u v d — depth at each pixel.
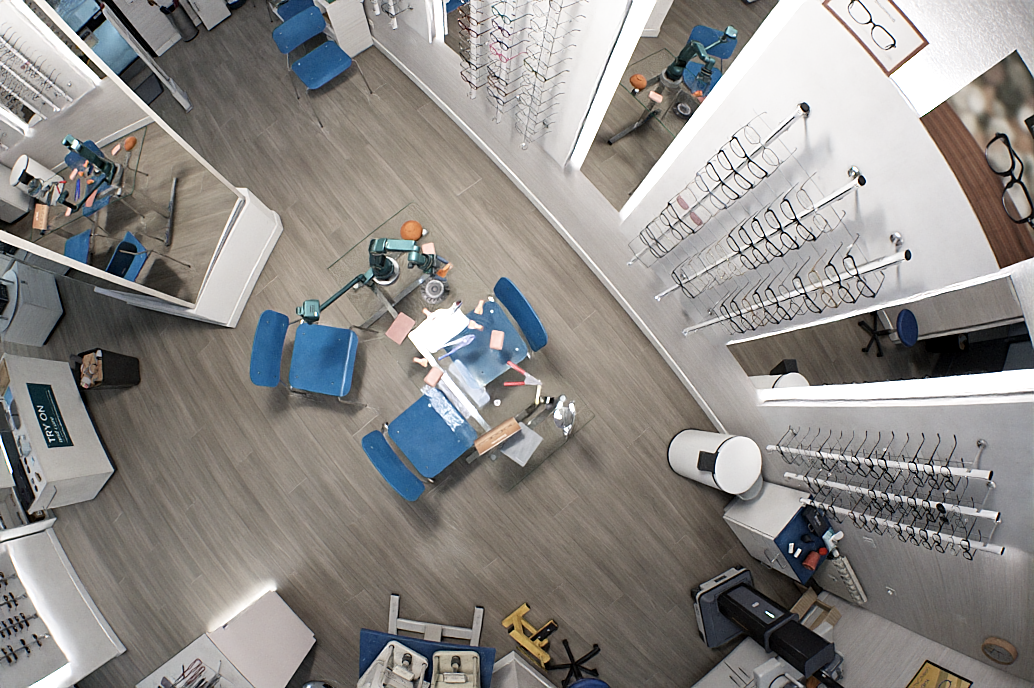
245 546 2.608
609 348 2.976
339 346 2.398
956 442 0.863
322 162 2.975
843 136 0.790
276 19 3.102
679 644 2.760
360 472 2.754
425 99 3.096
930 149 0.582
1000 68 0.305
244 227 2.437
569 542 2.805
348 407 2.797
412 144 3.041
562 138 1.964
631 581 2.800
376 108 3.058
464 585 2.716
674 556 2.843
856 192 0.864
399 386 2.840
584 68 1.444
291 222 2.905
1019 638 0.685
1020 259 0.481
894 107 0.604
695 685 2.703
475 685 1.681
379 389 2.827
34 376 1.997
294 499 2.690
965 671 1.069
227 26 3.080
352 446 2.769
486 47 1.833
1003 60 0.287
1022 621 0.679
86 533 2.424
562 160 2.122
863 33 0.548
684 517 2.881
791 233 1.188
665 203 1.681
